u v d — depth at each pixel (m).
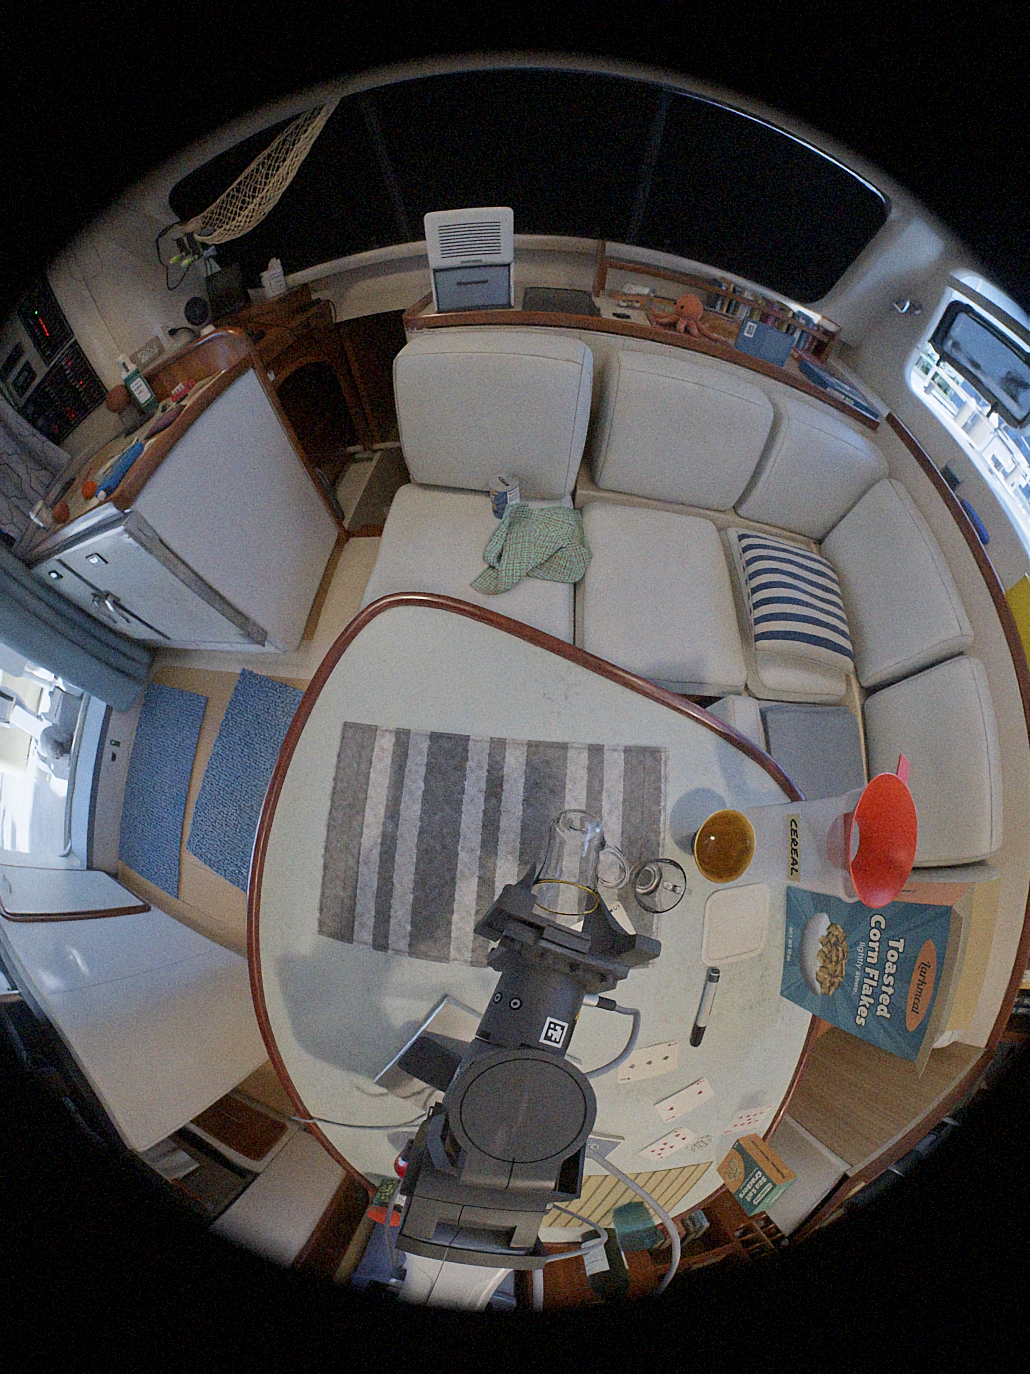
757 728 0.721
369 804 0.428
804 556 0.772
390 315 1.397
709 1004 0.320
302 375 1.254
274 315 0.730
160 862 0.950
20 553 0.414
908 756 0.547
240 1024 0.568
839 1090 0.221
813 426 0.624
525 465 0.823
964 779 0.370
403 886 0.394
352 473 1.905
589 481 1.003
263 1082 0.646
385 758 0.448
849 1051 0.330
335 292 0.861
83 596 0.652
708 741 0.459
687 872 0.401
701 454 0.777
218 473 0.654
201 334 0.607
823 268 0.410
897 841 0.218
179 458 0.511
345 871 0.398
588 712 0.474
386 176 0.340
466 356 0.609
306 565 1.174
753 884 0.387
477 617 0.510
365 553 1.429
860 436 0.635
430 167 0.333
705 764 0.449
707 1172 0.172
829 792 0.661
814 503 0.806
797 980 0.300
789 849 0.301
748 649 0.856
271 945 0.355
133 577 0.594
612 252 0.689
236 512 0.764
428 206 0.514
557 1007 0.155
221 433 0.614
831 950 0.262
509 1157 0.055
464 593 0.853
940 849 0.388
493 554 0.851
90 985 0.244
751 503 0.885
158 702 1.193
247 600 0.884
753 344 0.648
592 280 0.861
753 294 0.665
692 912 0.382
